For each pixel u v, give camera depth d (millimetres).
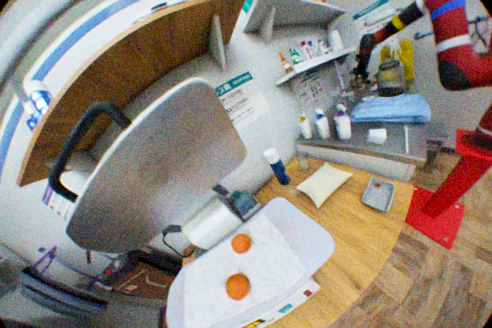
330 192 328
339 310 105
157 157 174
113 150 119
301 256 187
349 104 558
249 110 497
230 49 372
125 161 139
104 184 126
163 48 199
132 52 142
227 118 217
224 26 242
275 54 452
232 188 583
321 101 679
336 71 675
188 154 210
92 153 262
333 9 290
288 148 659
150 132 146
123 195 159
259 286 175
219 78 404
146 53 175
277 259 210
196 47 281
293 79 487
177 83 347
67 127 119
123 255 290
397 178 210
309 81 584
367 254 156
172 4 123
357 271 145
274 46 434
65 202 211
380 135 242
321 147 486
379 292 227
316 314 122
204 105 177
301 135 643
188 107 163
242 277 186
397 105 254
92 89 127
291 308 150
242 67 421
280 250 224
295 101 586
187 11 131
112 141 297
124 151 132
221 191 407
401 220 141
